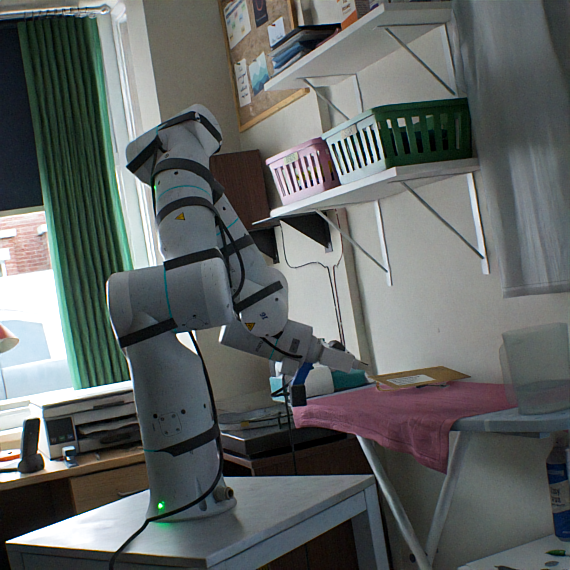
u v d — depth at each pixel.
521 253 1.931
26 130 3.573
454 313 2.308
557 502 1.799
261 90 3.084
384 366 2.688
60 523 1.709
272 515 1.534
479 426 1.734
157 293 1.607
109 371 3.526
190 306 1.607
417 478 2.605
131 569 1.438
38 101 3.503
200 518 1.590
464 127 2.040
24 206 3.555
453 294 2.300
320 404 2.250
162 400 1.605
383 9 1.963
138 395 1.628
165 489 1.610
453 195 2.232
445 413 1.812
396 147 1.991
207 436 1.631
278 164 2.509
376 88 2.484
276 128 3.050
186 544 1.434
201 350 3.268
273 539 1.470
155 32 3.270
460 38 1.973
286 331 2.131
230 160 3.105
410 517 2.676
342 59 2.367
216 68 3.344
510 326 2.101
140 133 3.775
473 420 1.746
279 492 1.697
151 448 1.621
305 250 2.990
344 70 2.505
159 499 1.617
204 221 1.711
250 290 1.972
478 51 1.944
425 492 2.574
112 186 3.610
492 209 1.971
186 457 1.606
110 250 3.553
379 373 2.722
